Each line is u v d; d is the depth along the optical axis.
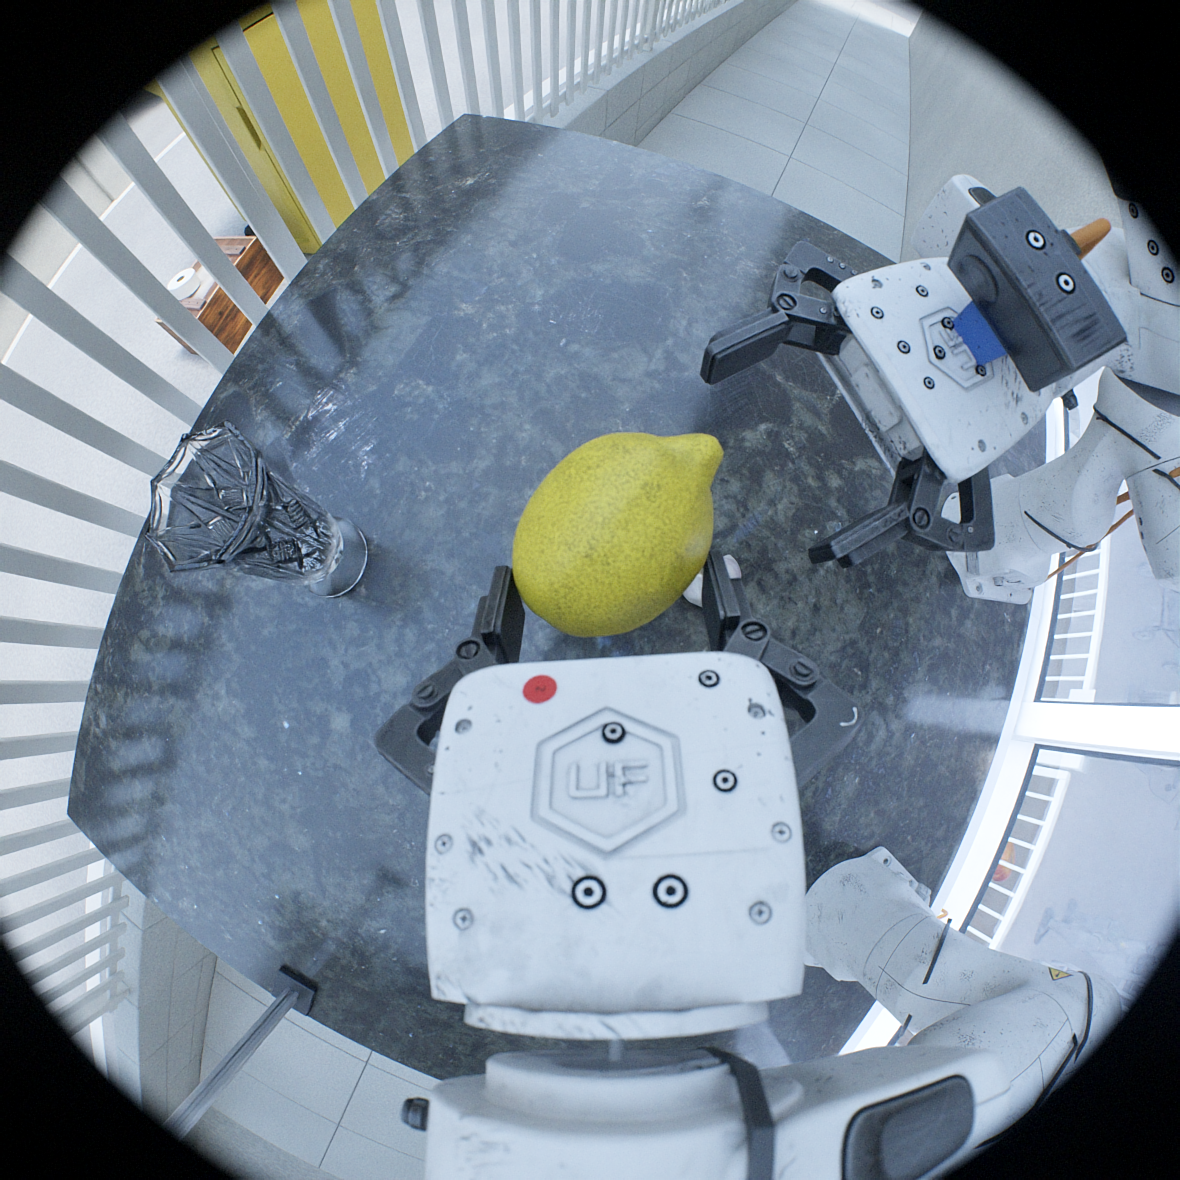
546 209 0.617
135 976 0.755
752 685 0.132
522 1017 0.072
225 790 0.493
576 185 0.627
